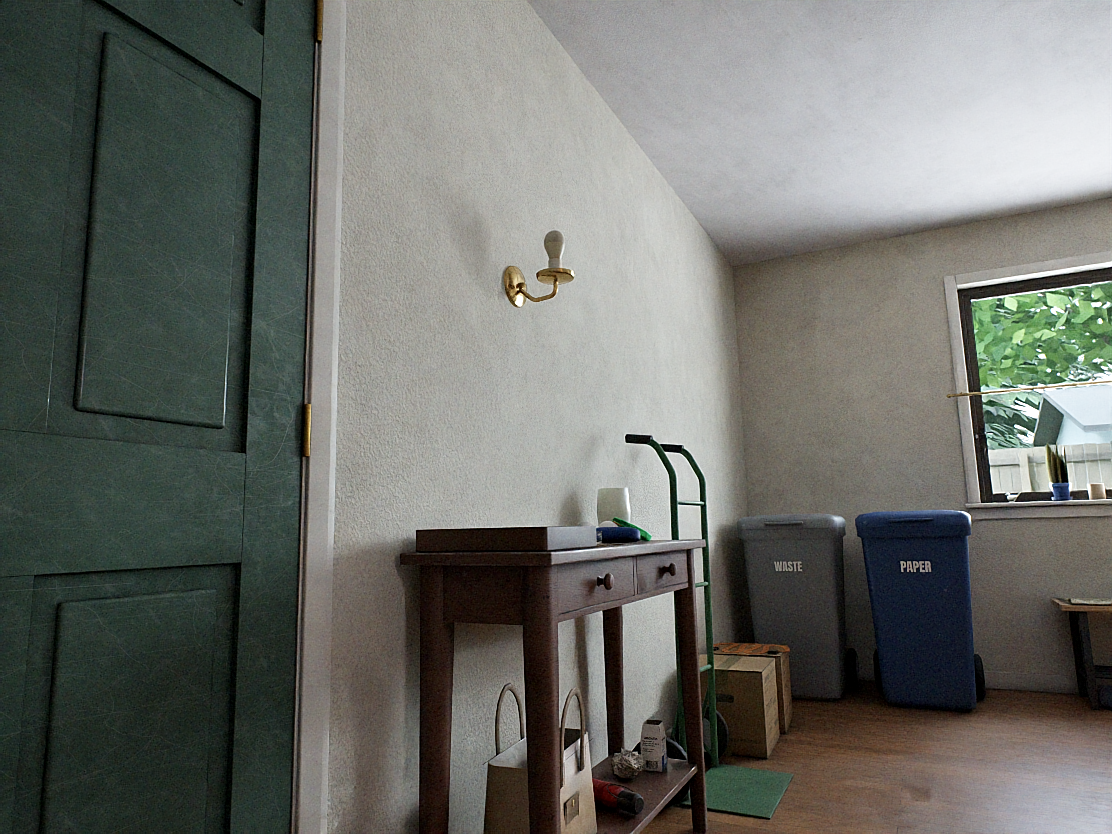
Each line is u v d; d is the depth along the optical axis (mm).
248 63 1225
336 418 1332
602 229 2608
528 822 1357
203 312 1107
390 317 1497
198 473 1071
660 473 2938
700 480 2673
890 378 4032
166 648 1006
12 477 852
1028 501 3739
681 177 3359
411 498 1505
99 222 976
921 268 4031
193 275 1097
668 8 2262
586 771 1574
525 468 1947
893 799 2212
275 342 1222
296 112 1313
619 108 2795
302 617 1216
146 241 1034
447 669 1413
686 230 3631
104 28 1015
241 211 1198
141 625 977
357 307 1410
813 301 4276
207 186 1134
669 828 2038
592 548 1444
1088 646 3221
